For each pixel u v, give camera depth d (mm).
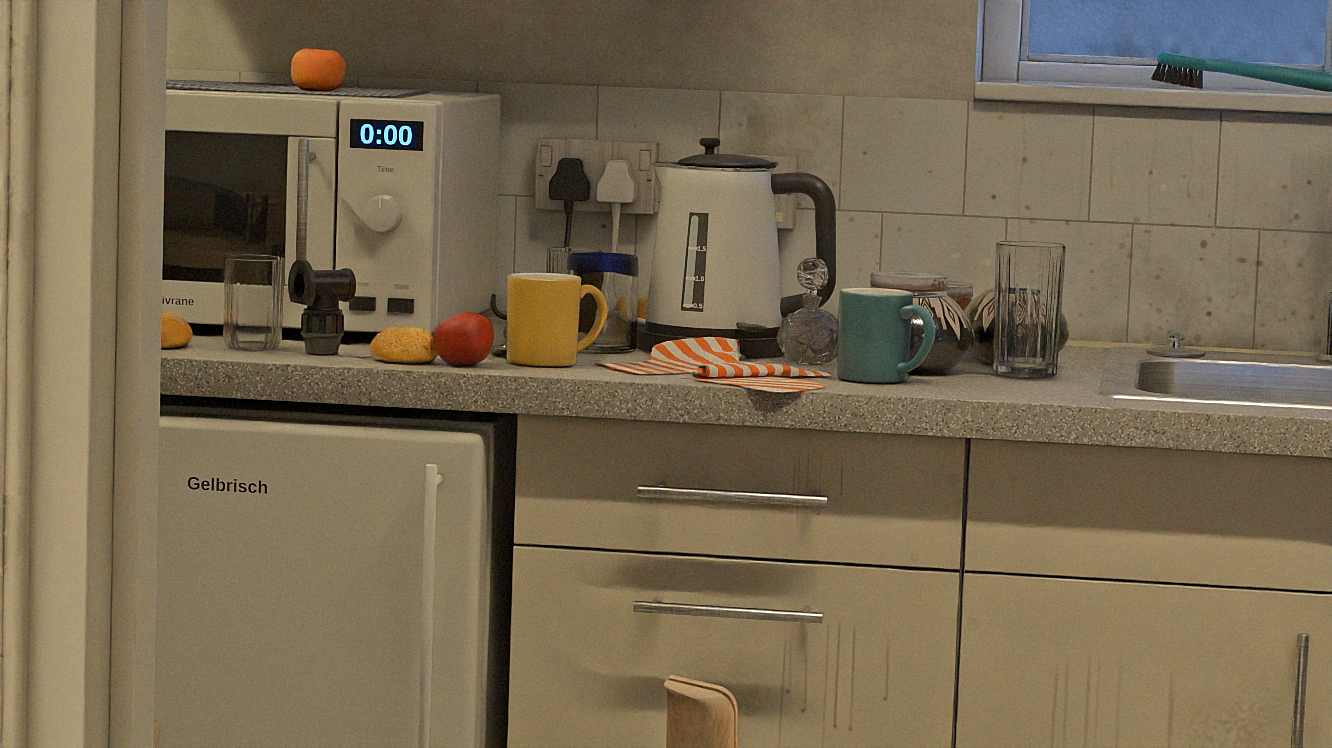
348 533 3659
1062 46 4264
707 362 3771
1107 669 3592
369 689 3674
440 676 3661
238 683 3696
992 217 4132
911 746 3632
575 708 3682
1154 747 3594
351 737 3683
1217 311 4104
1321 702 3562
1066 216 4119
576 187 4142
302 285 3742
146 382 1548
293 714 3690
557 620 3675
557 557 3667
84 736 1525
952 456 3592
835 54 4147
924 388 3631
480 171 4075
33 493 1516
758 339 3857
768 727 3653
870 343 3645
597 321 3752
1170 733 3589
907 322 3660
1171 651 3580
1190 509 3561
